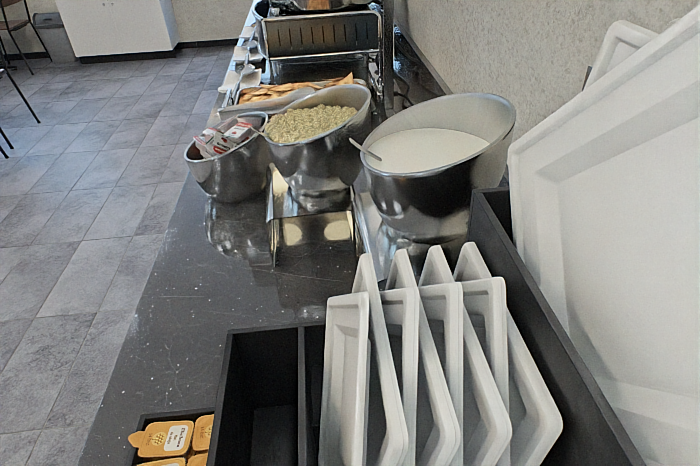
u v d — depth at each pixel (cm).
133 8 479.1
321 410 40.2
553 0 61.9
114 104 408.8
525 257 32.7
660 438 20.6
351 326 32.2
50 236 252.4
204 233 86.3
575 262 28.8
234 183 89.1
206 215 91.1
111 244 244.3
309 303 70.7
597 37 53.1
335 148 68.8
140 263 230.7
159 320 69.2
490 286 28.1
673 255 21.4
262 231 86.1
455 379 26.8
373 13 140.6
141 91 433.1
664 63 20.7
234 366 41.3
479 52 91.1
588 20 54.6
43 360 184.5
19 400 170.2
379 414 31.2
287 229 86.3
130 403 58.0
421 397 31.3
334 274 75.7
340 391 38.4
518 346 27.6
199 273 77.3
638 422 21.9
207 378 60.6
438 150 57.1
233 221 89.1
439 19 117.0
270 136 75.4
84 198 282.9
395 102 133.9
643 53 21.4
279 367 45.3
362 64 163.4
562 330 24.7
